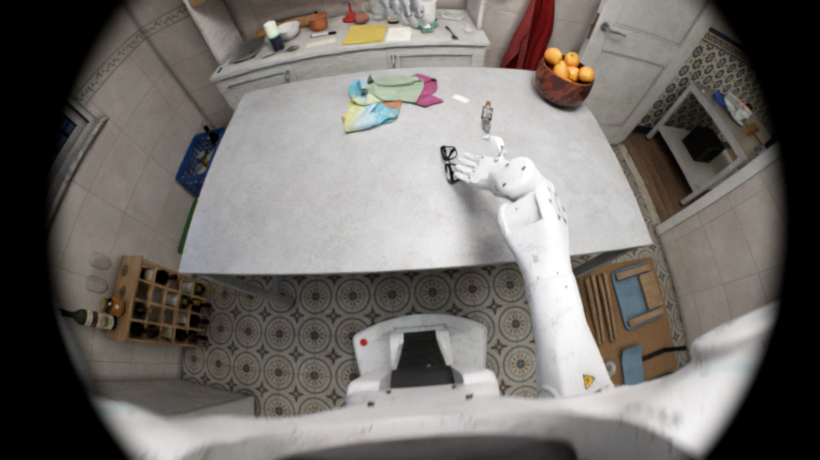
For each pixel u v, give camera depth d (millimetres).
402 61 1046
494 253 641
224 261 638
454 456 72
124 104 841
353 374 1208
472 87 925
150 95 1014
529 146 792
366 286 1412
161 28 868
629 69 1167
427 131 820
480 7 893
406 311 1351
